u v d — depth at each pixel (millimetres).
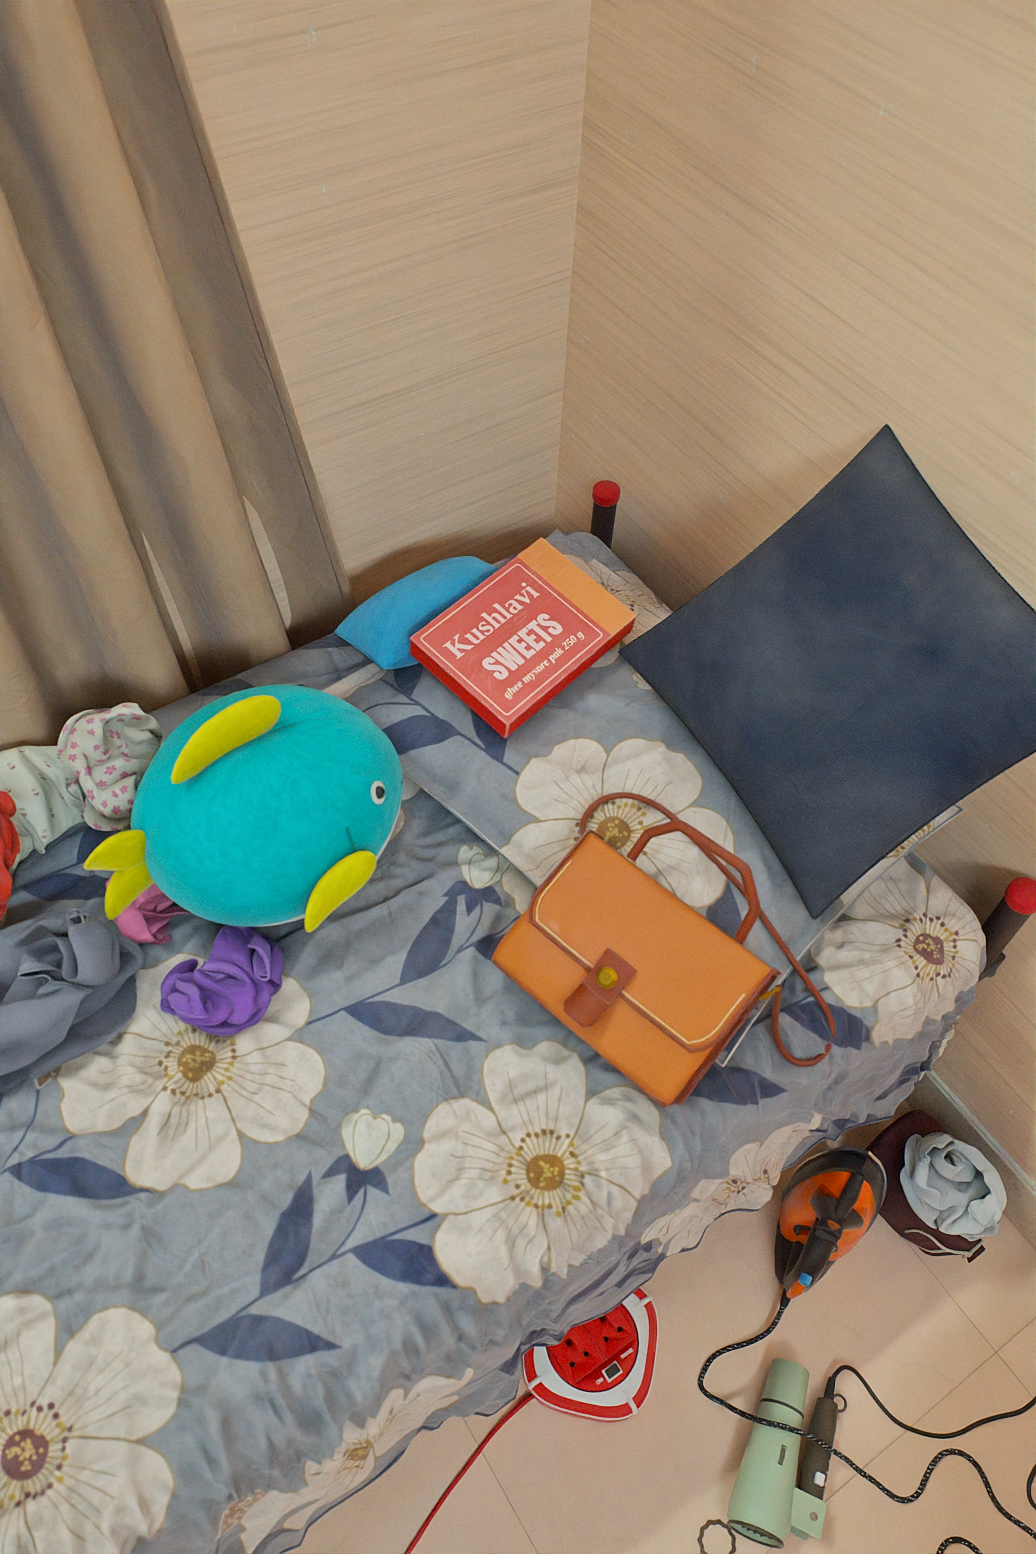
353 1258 984
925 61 924
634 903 1065
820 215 1084
